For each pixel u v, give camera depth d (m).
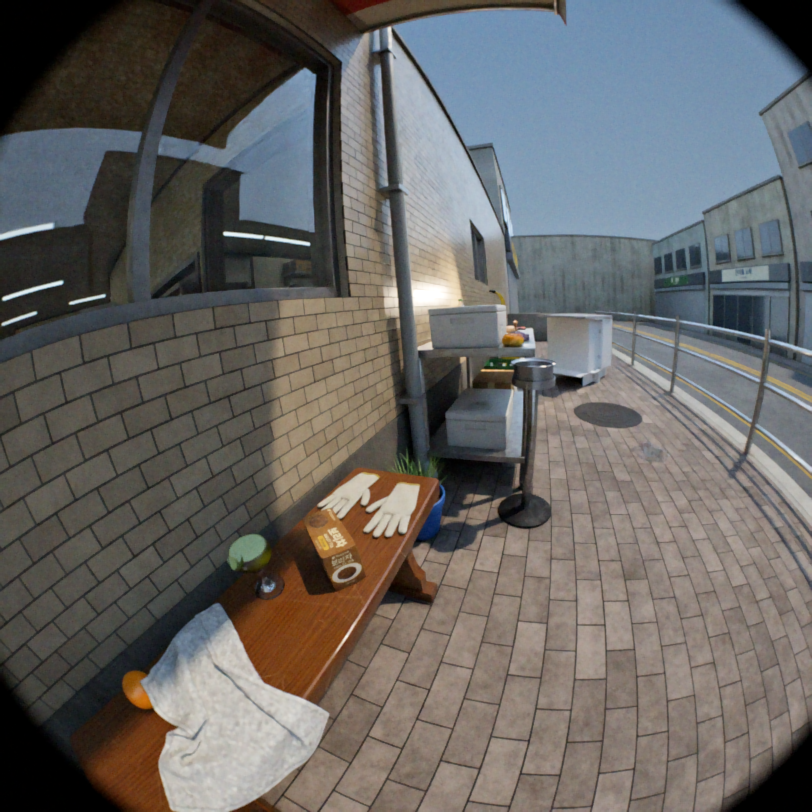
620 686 0.417
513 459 1.400
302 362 0.777
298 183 2.407
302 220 3.580
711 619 0.458
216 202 1.313
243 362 0.585
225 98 0.825
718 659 0.315
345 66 0.656
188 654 0.269
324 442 0.880
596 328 2.997
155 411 0.383
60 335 0.201
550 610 0.751
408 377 1.349
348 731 0.410
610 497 1.246
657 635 0.519
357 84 0.765
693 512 0.960
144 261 0.343
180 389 0.436
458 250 2.408
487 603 0.829
